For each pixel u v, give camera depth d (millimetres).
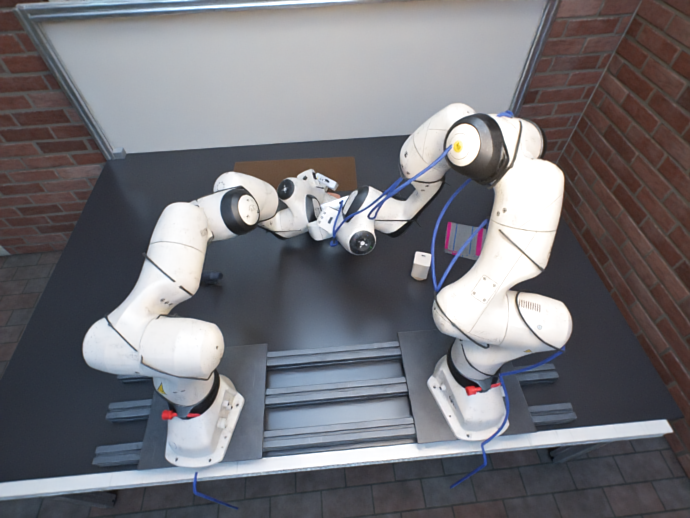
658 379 1041
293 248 1355
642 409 993
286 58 1451
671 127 1439
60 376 1081
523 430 925
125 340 674
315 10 1331
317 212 1236
